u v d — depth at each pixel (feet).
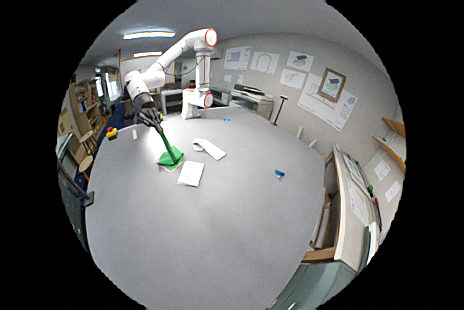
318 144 4.210
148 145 1.440
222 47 6.115
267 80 5.079
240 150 1.794
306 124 4.423
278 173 1.484
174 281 0.323
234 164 1.509
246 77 6.030
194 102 2.133
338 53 1.553
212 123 2.424
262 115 5.028
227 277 0.451
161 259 0.441
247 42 4.557
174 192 0.987
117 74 9.416
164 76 1.073
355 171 1.859
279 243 0.721
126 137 1.454
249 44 4.559
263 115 5.103
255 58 4.861
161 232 0.630
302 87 3.809
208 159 1.489
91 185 0.528
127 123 5.374
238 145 1.899
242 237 0.765
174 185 1.052
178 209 0.858
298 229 0.834
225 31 4.151
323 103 3.322
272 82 4.915
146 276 0.250
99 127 4.560
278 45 3.464
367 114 1.676
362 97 1.628
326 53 2.013
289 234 0.795
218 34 4.692
